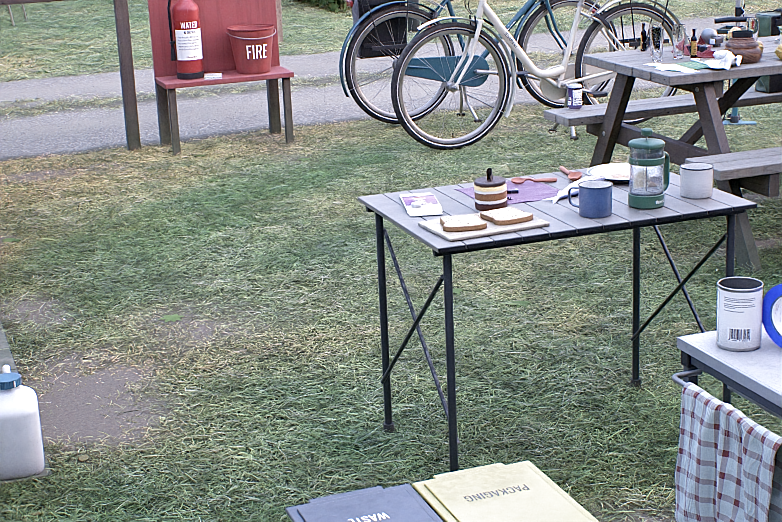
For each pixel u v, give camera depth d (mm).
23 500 3812
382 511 2174
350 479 3860
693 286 5351
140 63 11754
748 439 2185
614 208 3746
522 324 5030
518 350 4763
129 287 5663
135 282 5658
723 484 2277
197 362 4786
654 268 5601
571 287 5431
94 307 5388
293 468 3919
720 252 5750
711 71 5589
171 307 5381
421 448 4015
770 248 5781
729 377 2326
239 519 3653
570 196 3717
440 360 4637
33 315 5351
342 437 4131
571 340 4818
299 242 6195
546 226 3596
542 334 4921
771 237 5964
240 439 4143
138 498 3801
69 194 7311
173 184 7432
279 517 3636
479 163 7599
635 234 4269
